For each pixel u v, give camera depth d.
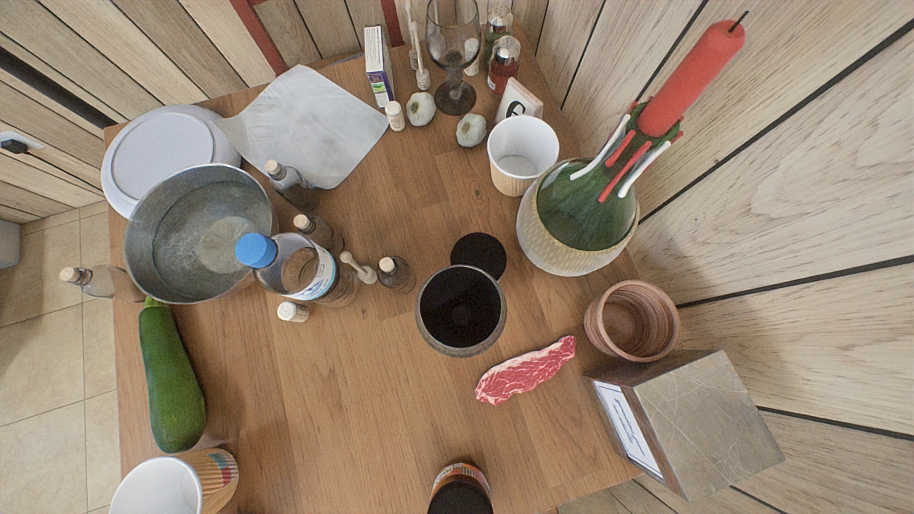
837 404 0.295
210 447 0.426
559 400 0.430
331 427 0.428
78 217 1.327
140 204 0.432
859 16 0.210
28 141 1.019
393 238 0.492
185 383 0.413
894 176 0.217
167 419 0.385
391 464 0.416
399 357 0.449
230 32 0.914
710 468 0.285
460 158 0.524
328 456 0.420
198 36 0.899
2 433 1.127
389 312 0.464
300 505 0.407
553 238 0.354
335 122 0.545
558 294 0.465
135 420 0.436
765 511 0.419
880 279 0.239
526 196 0.394
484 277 0.303
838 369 0.285
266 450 0.423
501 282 0.472
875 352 0.256
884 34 0.202
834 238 0.259
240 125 0.543
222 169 0.450
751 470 0.284
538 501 0.402
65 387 1.161
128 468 0.422
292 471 0.417
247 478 0.416
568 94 0.568
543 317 0.458
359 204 0.508
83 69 0.887
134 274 0.411
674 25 0.336
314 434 0.427
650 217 0.461
